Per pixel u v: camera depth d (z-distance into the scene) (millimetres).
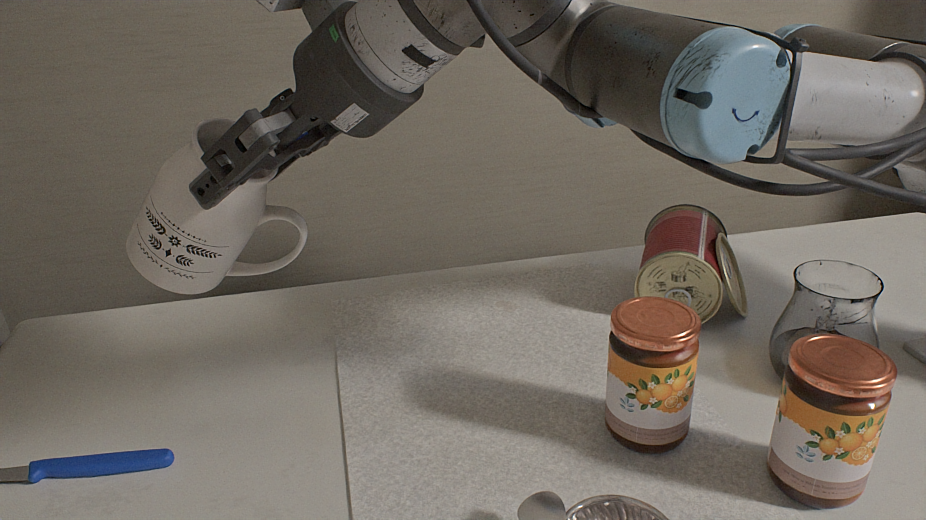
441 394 682
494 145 962
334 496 578
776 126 361
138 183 909
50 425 673
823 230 948
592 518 532
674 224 788
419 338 767
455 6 414
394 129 930
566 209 1021
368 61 443
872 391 486
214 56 857
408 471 596
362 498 572
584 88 420
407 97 467
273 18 848
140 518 568
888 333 738
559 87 414
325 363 739
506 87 929
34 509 582
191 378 727
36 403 704
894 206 1109
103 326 823
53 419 681
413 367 722
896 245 902
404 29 427
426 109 925
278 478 599
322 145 544
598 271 876
